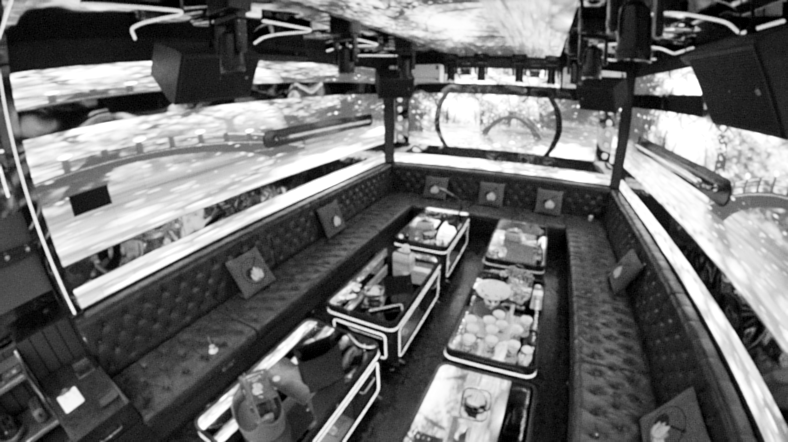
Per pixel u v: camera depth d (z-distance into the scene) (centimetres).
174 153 254.8
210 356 231.5
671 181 263.8
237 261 312.6
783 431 75.8
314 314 353.9
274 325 294.8
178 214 268.0
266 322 278.5
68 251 180.5
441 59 534.3
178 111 250.2
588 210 495.7
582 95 378.9
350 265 414.4
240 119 316.1
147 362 216.9
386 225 485.1
